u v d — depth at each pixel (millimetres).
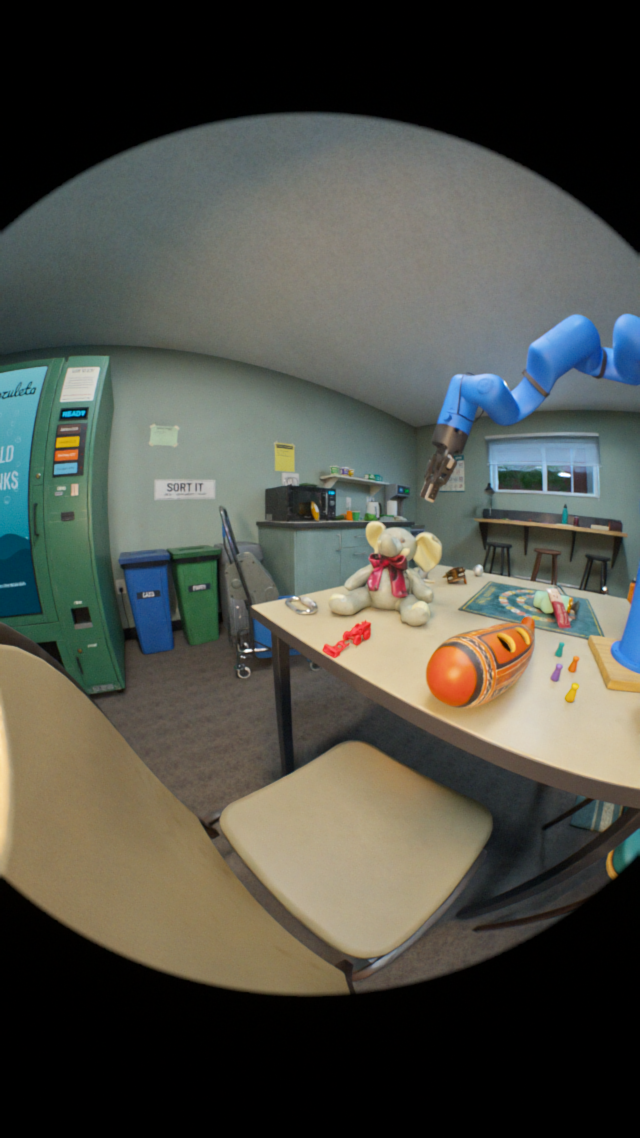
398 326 1375
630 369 128
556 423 1974
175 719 997
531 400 352
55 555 833
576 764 104
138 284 742
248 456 2165
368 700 1216
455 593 693
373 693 317
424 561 600
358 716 1098
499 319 979
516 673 220
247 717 1083
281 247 696
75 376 722
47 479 761
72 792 63
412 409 2985
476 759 711
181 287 890
